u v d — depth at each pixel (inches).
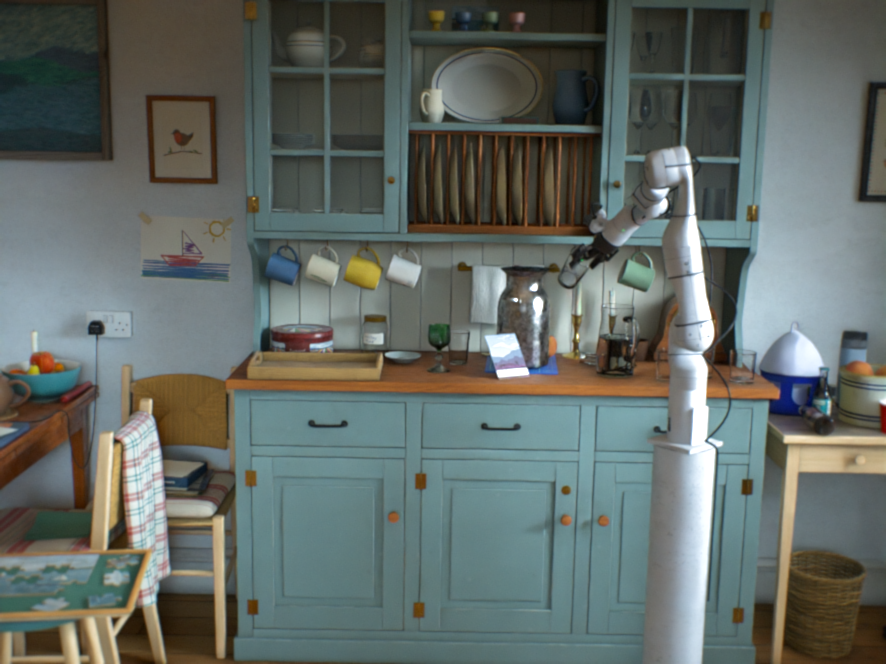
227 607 142.68
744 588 126.74
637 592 126.98
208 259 139.51
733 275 134.39
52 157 135.89
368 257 138.02
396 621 127.53
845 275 139.80
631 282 129.94
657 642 110.59
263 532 125.61
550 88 134.27
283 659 127.90
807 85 135.58
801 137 136.72
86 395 136.87
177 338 141.39
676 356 107.78
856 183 137.72
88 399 137.73
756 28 122.78
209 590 146.72
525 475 124.35
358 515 125.35
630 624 127.56
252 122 124.84
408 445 123.74
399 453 123.91
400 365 130.60
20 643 126.81
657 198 109.74
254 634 127.85
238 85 135.68
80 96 134.95
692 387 106.29
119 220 138.68
